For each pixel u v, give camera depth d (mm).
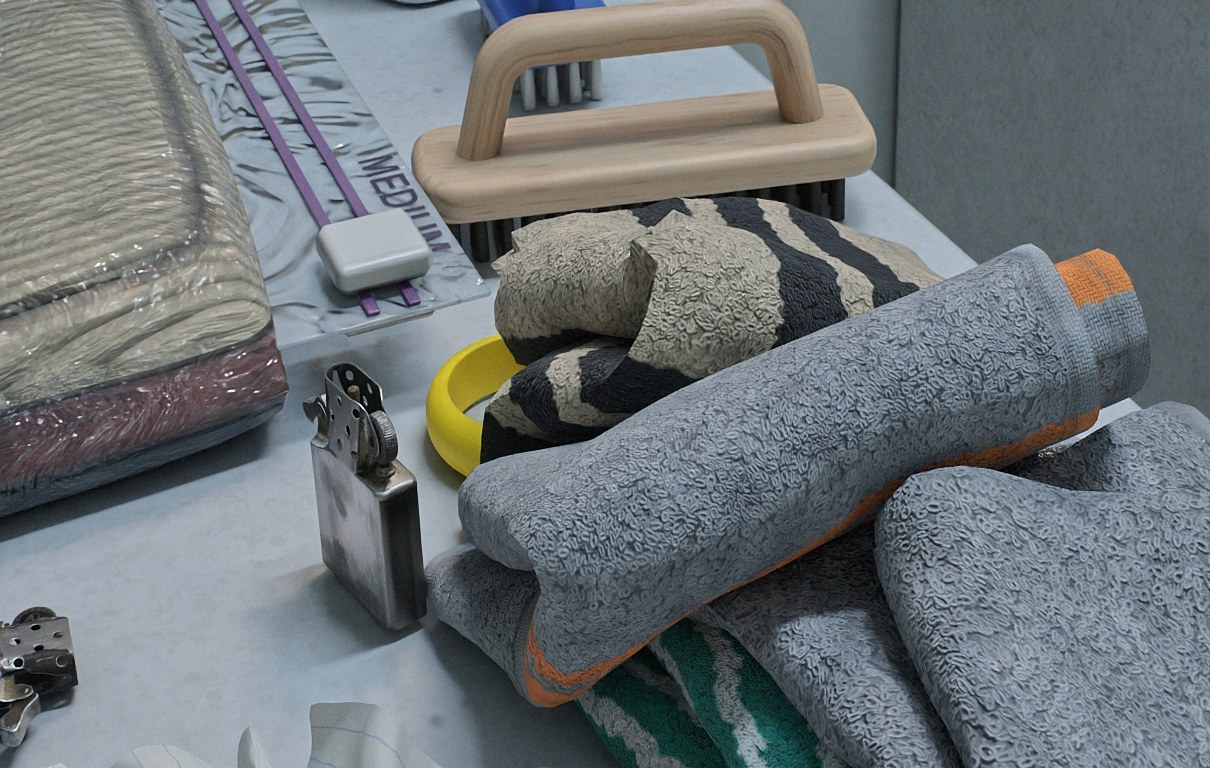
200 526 529
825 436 401
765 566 410
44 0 678
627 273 481
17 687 463
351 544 491
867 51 2089
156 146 592
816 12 2045
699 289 462
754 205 565
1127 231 1766
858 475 407
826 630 409
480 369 568
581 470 405
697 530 395
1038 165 1880
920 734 383
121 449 531
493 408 496
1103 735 373
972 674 376
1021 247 426
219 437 545
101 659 486
